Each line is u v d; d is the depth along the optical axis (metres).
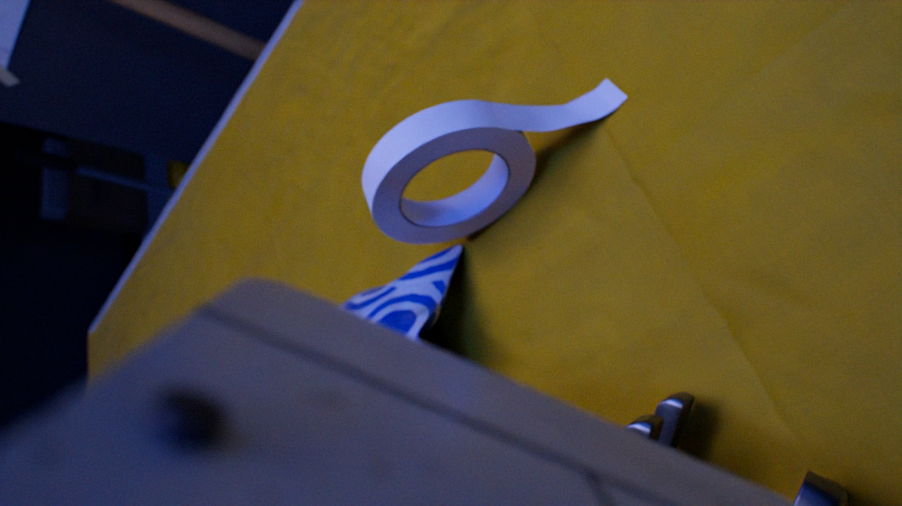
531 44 0.406
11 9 0.805
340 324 0.069
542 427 0.065
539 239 0.377
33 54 0.867
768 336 0.275
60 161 1.262
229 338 0.051
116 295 0.965
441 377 0.066
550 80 0.390
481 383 0.071
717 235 0.298
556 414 0.072
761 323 0.278
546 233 0.373
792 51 0.286
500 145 0.342
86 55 0.893
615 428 0.078
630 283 0.328
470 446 0.052
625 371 0.322
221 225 0.718
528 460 0.054
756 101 0.294
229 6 0.898
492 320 0.394
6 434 2.525
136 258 0.925
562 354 0.352
